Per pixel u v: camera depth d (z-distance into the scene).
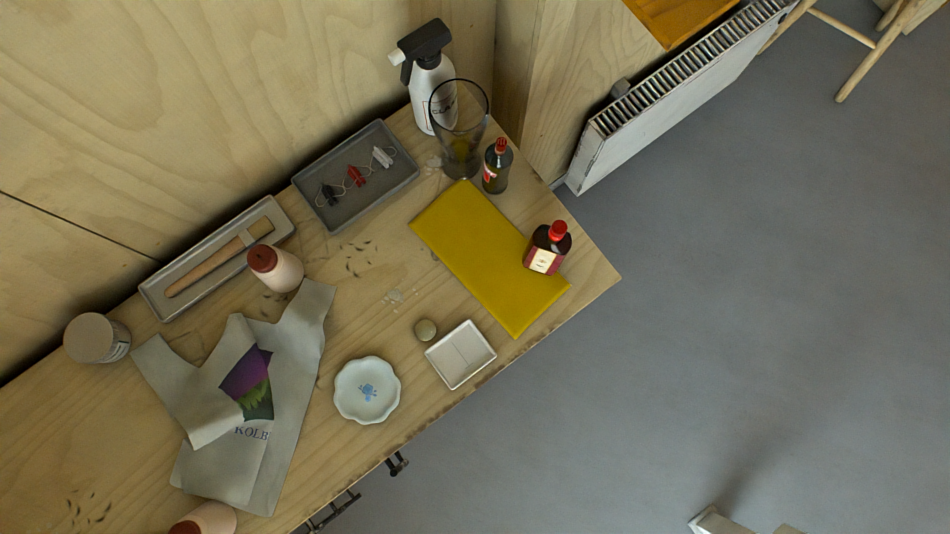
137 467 0.912
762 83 2.002
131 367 0.938
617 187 1.936
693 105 1.761
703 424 1.811
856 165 1.956
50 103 0.595
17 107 0.574
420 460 1.787
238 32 0.678
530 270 0.966
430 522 1.757
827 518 1.767
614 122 1.571
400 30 0.875
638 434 1.805
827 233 1.916
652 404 1.820
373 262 0.969
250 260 0.856
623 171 1.946
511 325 0.950
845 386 1.833
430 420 0.928
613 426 1.808
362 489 1.772
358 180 0.974
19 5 0.495
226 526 0.868
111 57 0.597
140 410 0.927
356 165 0.976
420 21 0.888
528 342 0.949
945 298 1.882
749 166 1.952
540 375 1.832
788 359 1.846
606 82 1.349
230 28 0.665
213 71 0.703
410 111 1.014
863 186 1.943
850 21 2.045
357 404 0.923
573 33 1.004
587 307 1.869
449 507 1.765
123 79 0.629
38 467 0.911
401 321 0.953
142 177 0.779
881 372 1.841
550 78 1.108
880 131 1.977
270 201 0.982
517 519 1.761
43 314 0.889
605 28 1.076
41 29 0.525
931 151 1.966
